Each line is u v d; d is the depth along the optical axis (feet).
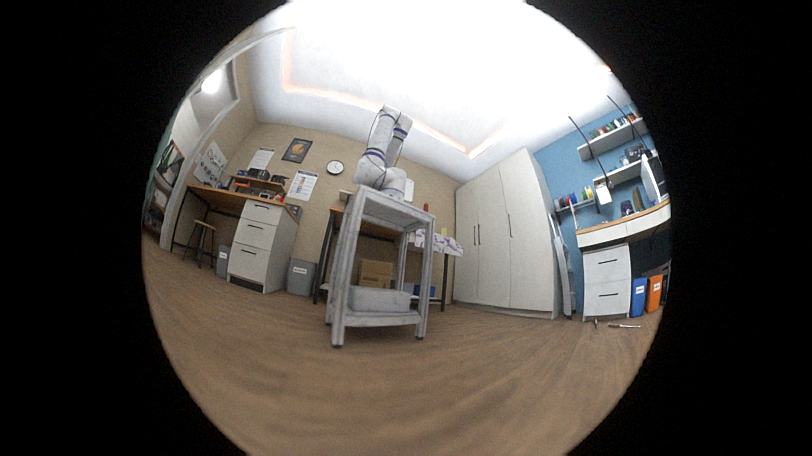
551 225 4.105
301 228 5.377
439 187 8.935
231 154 3.847
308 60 2.844
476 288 6.308
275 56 1.733
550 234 3.836
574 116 2.844
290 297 3.580
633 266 1.348
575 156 3.739
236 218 4.096
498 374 1.184
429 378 1.232
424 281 2.614
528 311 4.060
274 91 3.419
